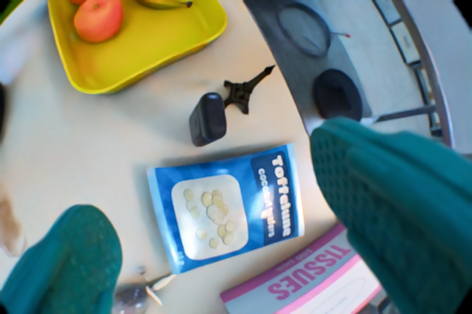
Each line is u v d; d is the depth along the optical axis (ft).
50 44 0.584
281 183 0.774
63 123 0.625
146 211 0.722
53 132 0.610
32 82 0.565
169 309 0.726
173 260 0.686
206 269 0.783
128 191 0.705
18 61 0.525
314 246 0.900
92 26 0.530
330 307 0.668
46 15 0.556
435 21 0.717
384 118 3.025
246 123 0.850
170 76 0.759
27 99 0.560
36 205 0.573
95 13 0.513
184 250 0.679
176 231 0.677
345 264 0.686
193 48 0.675
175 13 0.754
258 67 0.875
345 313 0.704
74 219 0.165
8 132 0.526
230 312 0.657
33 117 0.575
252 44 0.870
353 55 4.476
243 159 0.750
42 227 0.577
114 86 0.577
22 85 0.545
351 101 3.068
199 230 0.672
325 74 2.883
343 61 3.149
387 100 4.891
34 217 0.566
